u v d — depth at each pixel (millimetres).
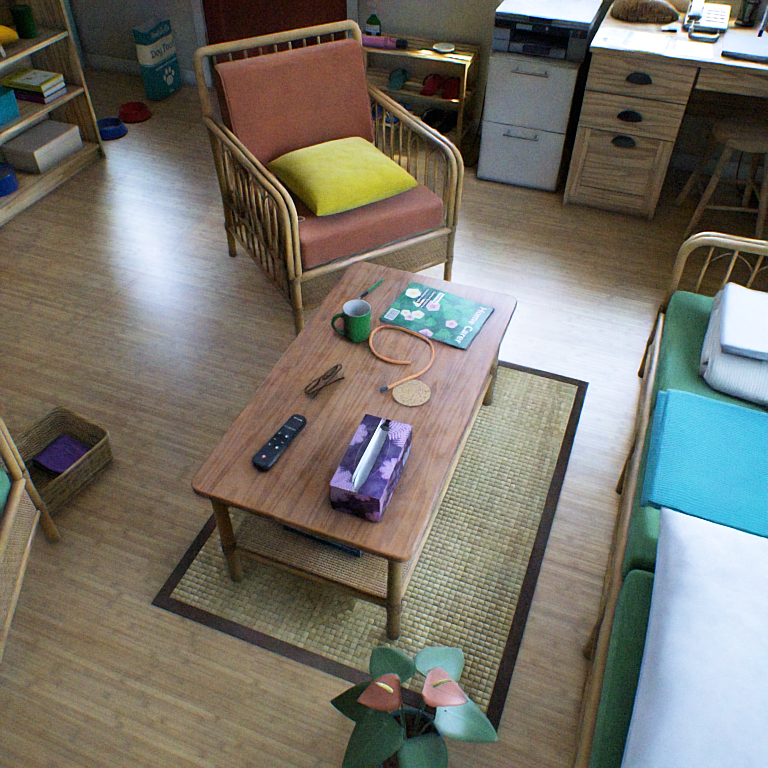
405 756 1385
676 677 1250
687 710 1209
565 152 3502
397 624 1811
